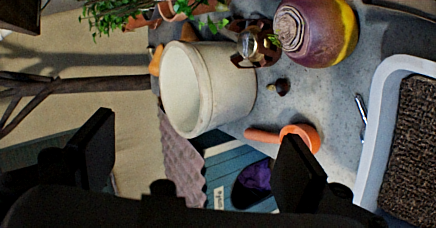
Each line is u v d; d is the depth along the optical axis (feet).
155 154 6.915
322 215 0.200
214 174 4.357
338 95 1.287
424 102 0.698
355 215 0.260
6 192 0.178
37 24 1.509
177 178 5.355
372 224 0.240
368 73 1.097
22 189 0.196
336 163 1.382
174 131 5.009
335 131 1.352
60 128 5.197
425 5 0.669
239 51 1.622
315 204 0.281
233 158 4.507
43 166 0.216
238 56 1.711
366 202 0.908
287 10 1.019
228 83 1.654
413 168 0.779
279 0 1.355
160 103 6.550
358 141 1.229
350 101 1.229
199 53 1.592
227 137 4.463
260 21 1.496
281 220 0.187
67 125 5.291
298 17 0.977
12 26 0.712
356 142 1.241
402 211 0.834
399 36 0.886
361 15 1.035
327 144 1.417
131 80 4.091
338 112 1.310
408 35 0.838
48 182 0.198
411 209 0.795
